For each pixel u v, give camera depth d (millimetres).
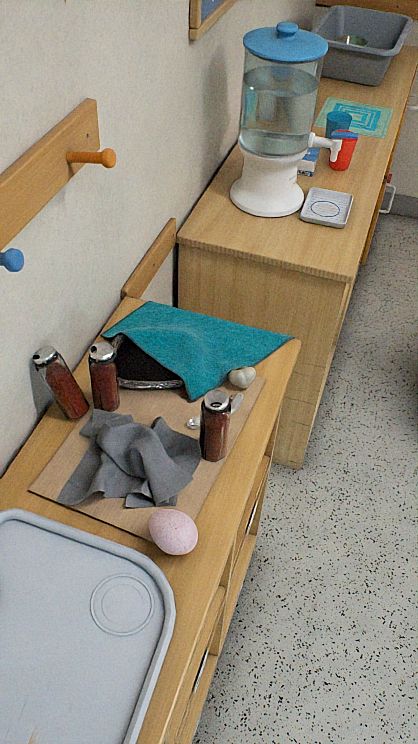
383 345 2452
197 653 1188
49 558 892
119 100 1103
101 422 1092
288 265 1520
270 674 1606
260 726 1523
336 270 1497
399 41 2176
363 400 2253
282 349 1248
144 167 1292
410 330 2518
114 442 1031
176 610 883
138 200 1307
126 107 1137
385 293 2670
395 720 1545
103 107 1053
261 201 1626
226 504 1003
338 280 1504
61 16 866
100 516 973
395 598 1757
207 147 1674
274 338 1263
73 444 1063
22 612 838
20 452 1053
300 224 1622
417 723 1543
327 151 1893
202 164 1671
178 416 1114
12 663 796
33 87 847
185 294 1694
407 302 2636
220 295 1659
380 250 2880
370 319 2553
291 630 1684
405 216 3082
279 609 1722
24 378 1035
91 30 952
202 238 1561
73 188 1026
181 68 1346
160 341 1199
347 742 1508
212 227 1595
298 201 1657
